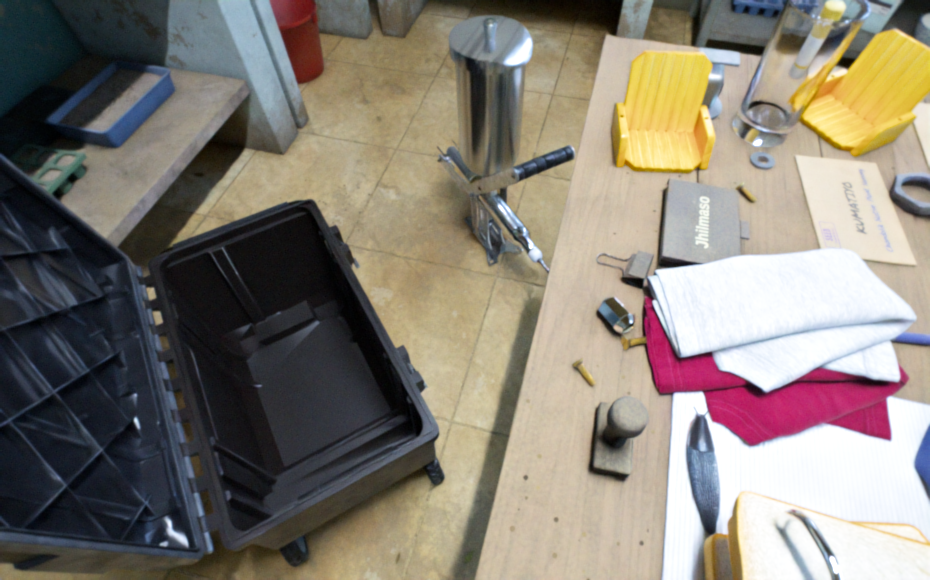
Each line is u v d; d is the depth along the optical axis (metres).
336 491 0.794
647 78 0.566
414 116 1.840
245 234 1.113
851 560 0.278
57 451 0.647
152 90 1.366
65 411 0.685
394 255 1.482
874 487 0.381
